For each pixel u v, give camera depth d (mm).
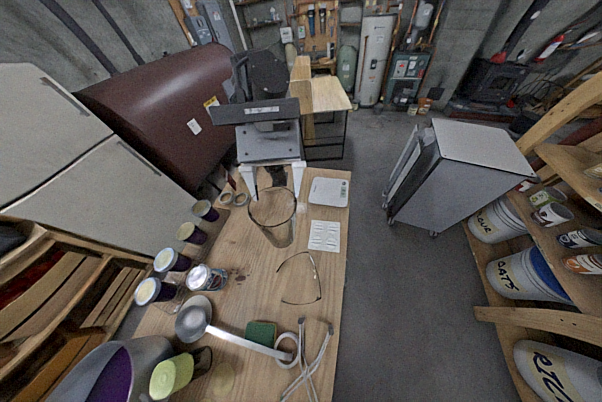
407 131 2254
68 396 250
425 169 877
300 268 477
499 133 760
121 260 1192
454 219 997
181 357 287
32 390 684
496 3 1395
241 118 188
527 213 726
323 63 2453
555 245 605
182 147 1196
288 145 250
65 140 614
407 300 1004
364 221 1426
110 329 964
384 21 1811
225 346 368
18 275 726
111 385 277
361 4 2046
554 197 645
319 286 439
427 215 1084
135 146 1084
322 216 586
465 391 675
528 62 1943
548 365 537
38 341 658
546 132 611
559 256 574
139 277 1182
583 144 645
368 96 2650
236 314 414
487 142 723
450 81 2178
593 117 1857
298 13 2230
